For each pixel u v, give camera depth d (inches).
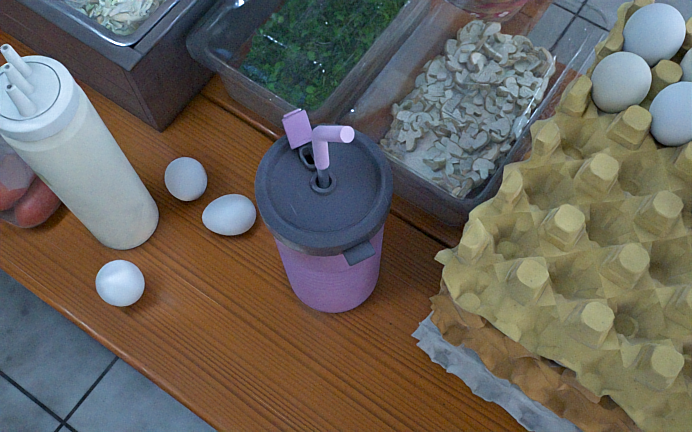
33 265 29.14
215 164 30.89
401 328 28.11
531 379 22.79
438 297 21.42
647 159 21.17
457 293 20.15
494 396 26.73
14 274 29.02
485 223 20.25
